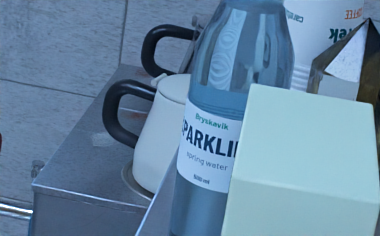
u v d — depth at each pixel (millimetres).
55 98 1750
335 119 606
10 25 1720
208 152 713
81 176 1247
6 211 1463
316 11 929
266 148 557
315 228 526
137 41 1694
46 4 1699
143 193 1225
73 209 1218
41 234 1236
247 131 574
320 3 927
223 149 709
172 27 1468
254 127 580
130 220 1211
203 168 718
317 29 933
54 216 1225
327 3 926
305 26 935
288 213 525
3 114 1775
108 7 1683
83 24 1700
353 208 520
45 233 1234
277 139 569
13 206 1463
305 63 941
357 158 561
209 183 719
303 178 530
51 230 1232
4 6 1711
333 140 578
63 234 1231
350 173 543
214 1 1652
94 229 1222
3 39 1730
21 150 1791
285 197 523
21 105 1764
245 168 531
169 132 1208
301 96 632
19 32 1722
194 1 1658
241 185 523
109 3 1681
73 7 1693
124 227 1215
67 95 1744
